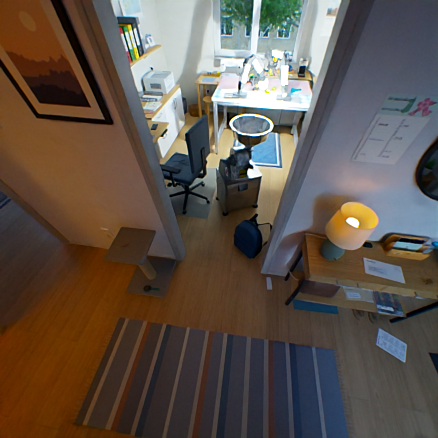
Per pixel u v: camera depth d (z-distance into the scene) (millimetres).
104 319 1788
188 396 1464
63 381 1515
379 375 1554
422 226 1235
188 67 3955
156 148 3102
